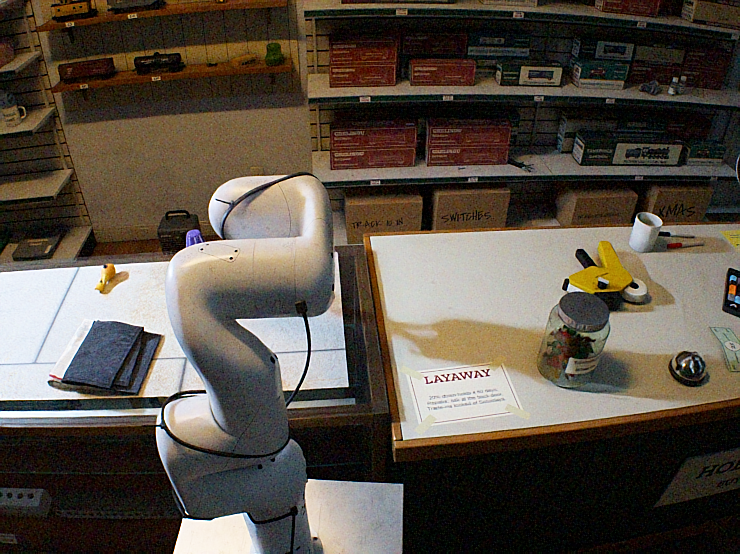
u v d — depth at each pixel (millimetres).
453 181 2673
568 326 1019
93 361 1051
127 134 2711
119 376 1041
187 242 1172
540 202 3213
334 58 2351
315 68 2585
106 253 3006
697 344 1190
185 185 2937
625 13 2302
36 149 2674
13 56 2256
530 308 1288
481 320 1255
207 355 530
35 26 2279
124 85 2535
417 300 1308
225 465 617
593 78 2503
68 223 2982
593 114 2793
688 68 2618
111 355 1070
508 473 1198
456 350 1182
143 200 2965
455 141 2666
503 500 1279
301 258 547
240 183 630
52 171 2747
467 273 1390
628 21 2215
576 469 1226
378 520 948
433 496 1227
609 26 2567
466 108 2800
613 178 2738
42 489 1442
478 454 1133
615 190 2881
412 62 2403
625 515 1440
